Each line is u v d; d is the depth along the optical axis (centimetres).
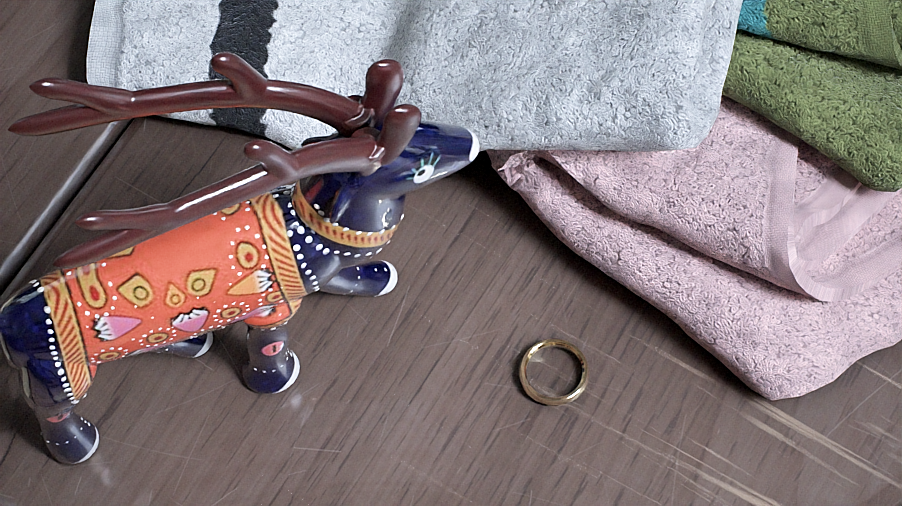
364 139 58.5
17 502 68.2
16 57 74.0
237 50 71.7
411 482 68.0
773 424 68.3
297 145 71.5
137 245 61.8
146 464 68.5
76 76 73.6
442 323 69.9
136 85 71.6
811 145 67.2
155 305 61.7
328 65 71.6
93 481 68.3
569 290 70.2
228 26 72.1
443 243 70.9
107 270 61.5
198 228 61.8
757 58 67.1
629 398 68.8
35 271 71.0
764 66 67.0
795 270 65.6
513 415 68.7
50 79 55.5
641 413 68.6
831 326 67.3
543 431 68.5
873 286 68.1
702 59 65.4
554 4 67.3
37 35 74.2
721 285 67.6
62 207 72.3
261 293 62.6
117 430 68.9
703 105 64.8
